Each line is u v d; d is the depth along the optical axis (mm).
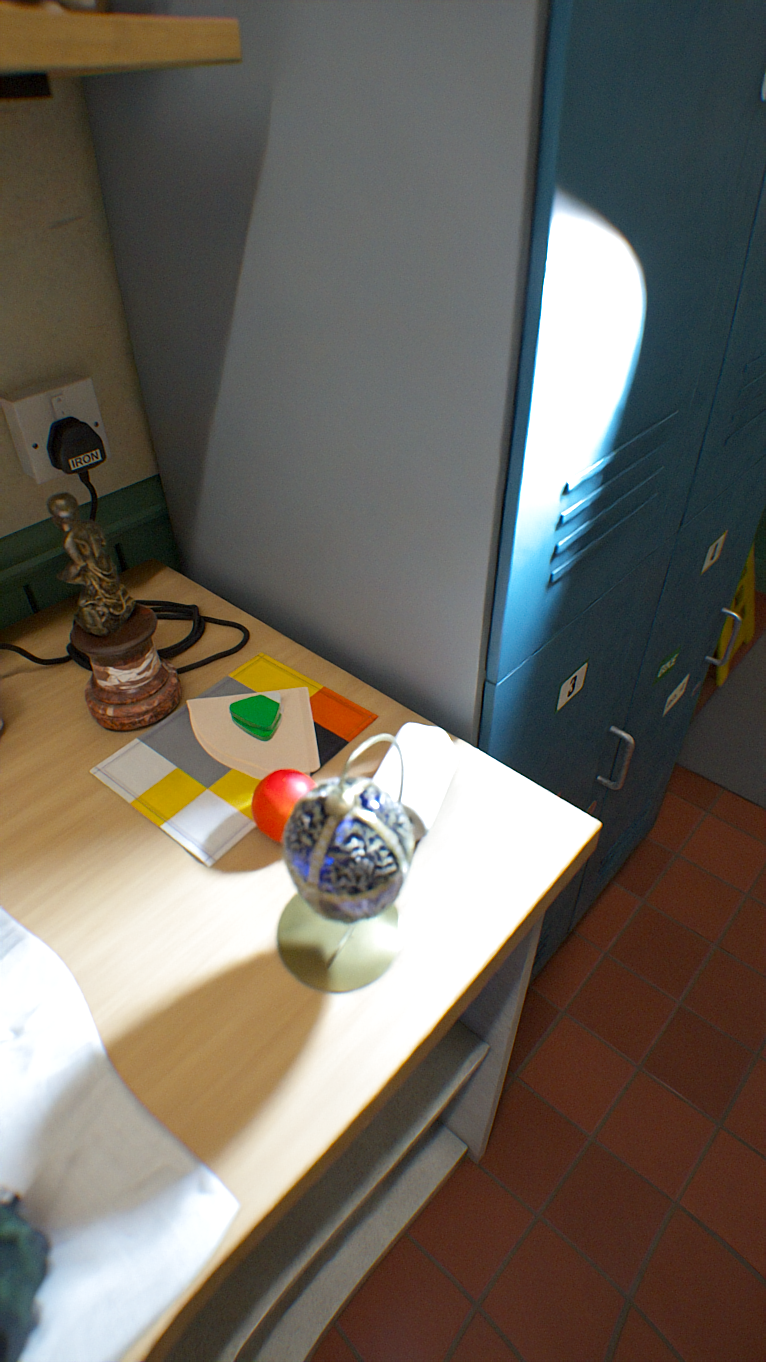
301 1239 748
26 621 835
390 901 459
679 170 503
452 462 544
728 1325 1010
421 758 581
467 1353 986
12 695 737
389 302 514
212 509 816
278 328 604
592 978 1413
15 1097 443
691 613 1049
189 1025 479
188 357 709
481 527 555
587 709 878
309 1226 757
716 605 1145
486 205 431
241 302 619
